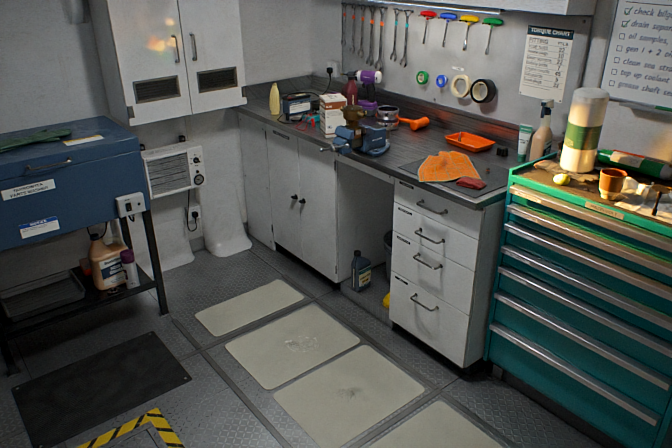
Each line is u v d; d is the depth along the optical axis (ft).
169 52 8.953
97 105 9.466
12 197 7.502
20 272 9.656
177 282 10.662
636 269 5.931
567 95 7.495
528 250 6.979
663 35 6.399
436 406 7.748
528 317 7.294
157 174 10.021
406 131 9.280
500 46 8.146
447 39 8.801
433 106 9.527
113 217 8.488
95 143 8.024
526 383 7.831
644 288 5.805
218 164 11.335
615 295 6.157
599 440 7.120
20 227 7.701
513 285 7.336
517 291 7.312
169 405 7.831
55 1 8.546
